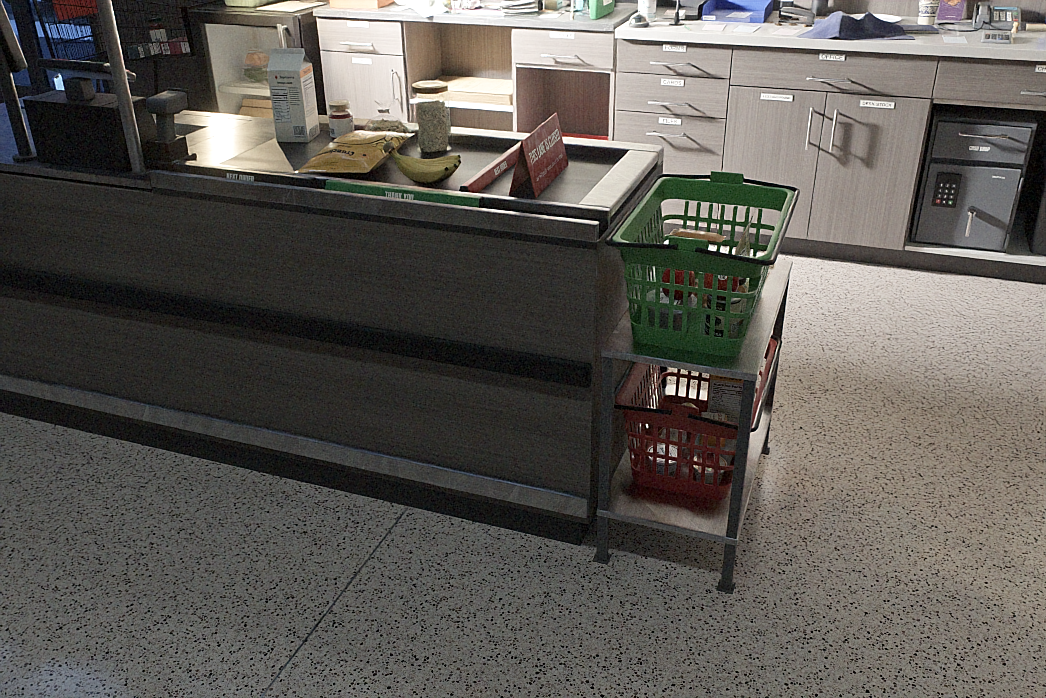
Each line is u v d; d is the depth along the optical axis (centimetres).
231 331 246.8
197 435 269.7
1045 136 404.7
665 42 382.5
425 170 226.9
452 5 448.6
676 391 267.0
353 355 235.8
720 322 205.2
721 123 389.2
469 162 244.7
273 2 488.2
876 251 398.1
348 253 222.3
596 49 417.4
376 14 444.3
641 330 209.1
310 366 242.6
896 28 368.1
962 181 371.1
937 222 381.3
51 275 258.7
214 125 280.4
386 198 212.5
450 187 227.0
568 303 207.4
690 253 192.7
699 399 265.4
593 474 229.5
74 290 257.1
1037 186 380.0
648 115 398.4
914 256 393.5
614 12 433.9
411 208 210.6
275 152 254.8
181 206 233.8
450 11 441.1
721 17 403.5
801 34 367.0
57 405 286.0
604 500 227.4
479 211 205.0
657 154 241.5
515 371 217.5
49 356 277.1
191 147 259.8
